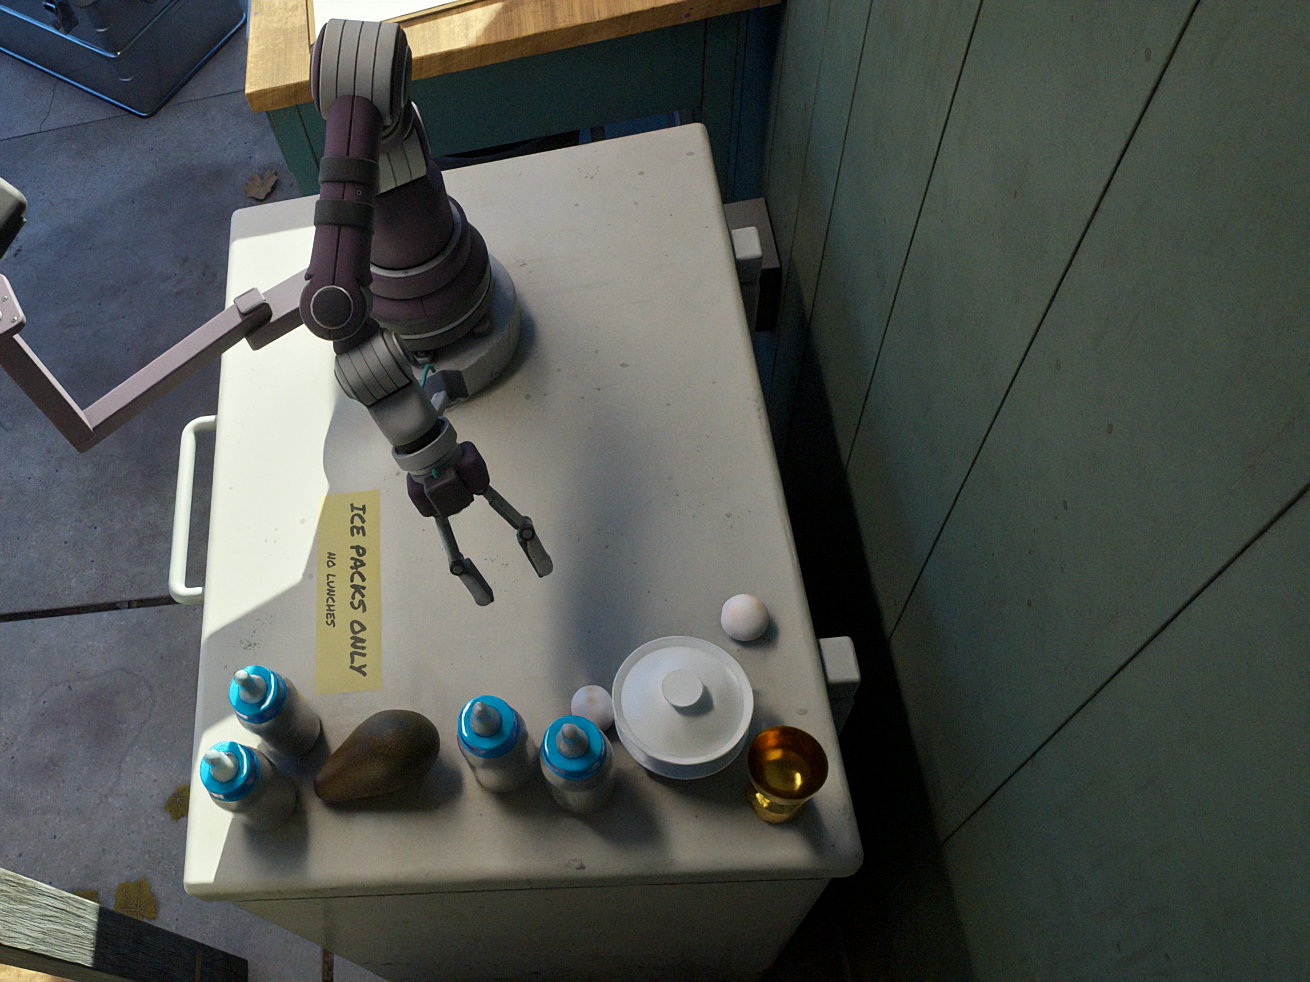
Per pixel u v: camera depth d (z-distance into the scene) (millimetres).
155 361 981
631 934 1104
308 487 1054
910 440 900
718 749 791
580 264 1098
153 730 1911
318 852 887
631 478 974
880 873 1204
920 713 968
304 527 1034
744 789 830
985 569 763
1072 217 572
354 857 878
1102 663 598
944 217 763
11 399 2362
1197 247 467
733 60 1232
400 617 966
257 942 1698
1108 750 608
